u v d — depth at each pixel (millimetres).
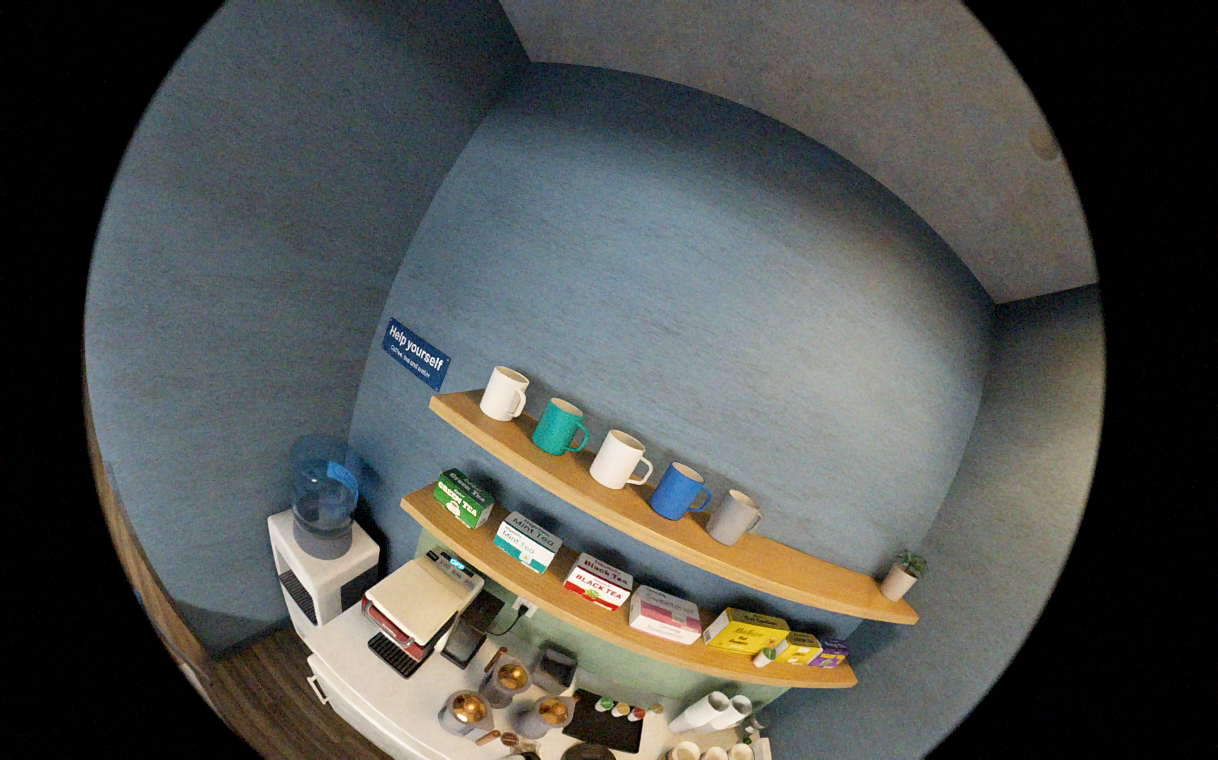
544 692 573
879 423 570
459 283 806
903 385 553
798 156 614
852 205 583
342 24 220
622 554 706
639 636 500
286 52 162
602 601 560
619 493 567
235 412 429
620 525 487
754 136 639
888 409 564
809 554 600
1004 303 371
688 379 681
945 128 222
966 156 220
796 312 628
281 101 240
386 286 842
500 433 572
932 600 310
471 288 797
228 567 347
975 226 337
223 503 379
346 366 808
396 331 848
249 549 465
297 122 312
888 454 559
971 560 250
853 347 593
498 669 484
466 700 346
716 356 669
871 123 403
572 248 739
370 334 861
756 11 310
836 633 547
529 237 763
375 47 341
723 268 665
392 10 287
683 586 671
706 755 357
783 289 635
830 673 391
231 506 411
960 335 489
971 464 417
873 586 477
